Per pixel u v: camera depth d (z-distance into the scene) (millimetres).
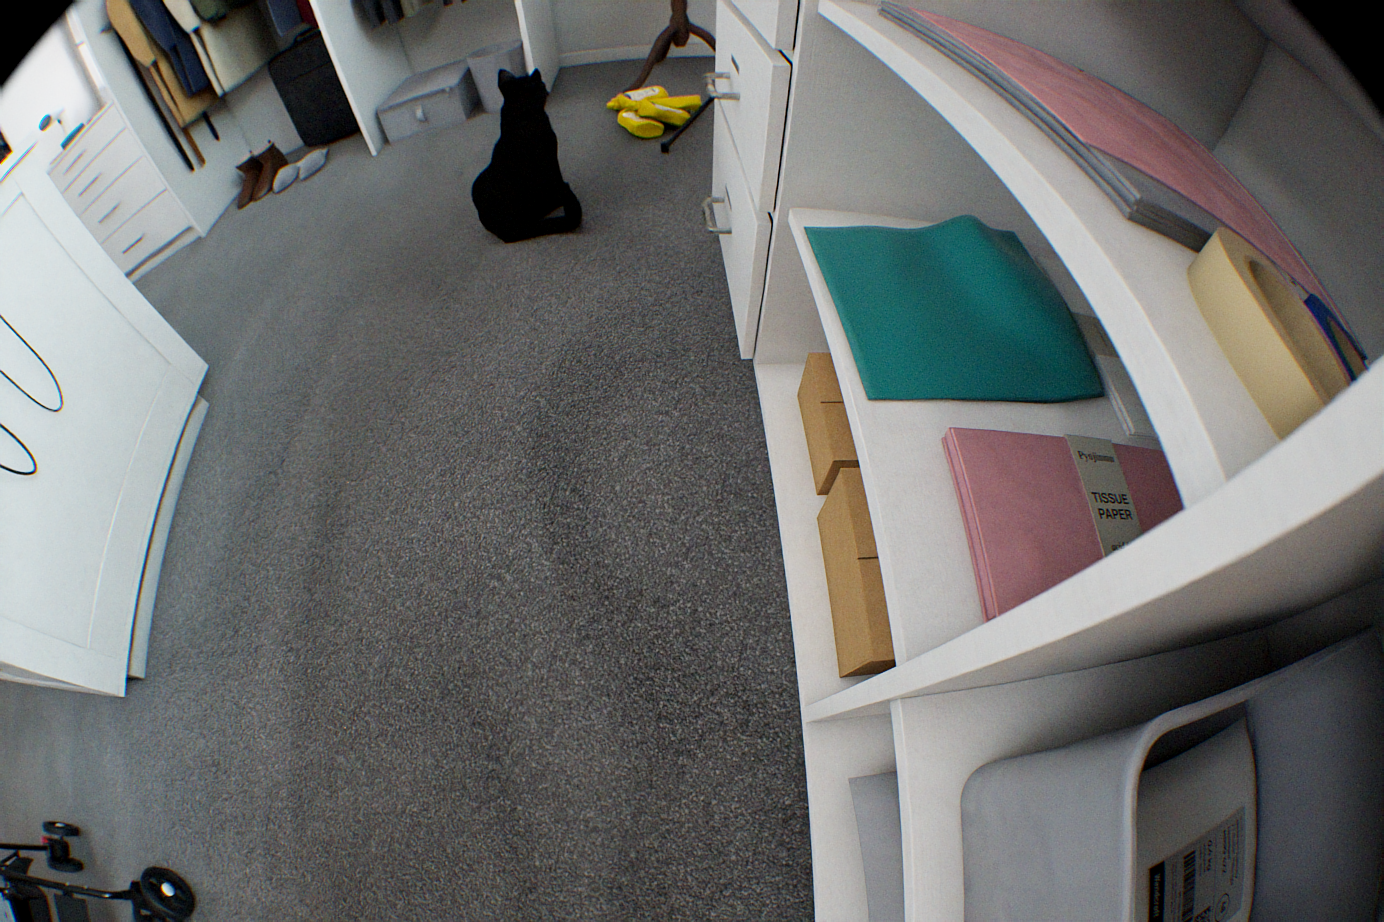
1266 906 225
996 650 197
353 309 941
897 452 369
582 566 750
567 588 741
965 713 333
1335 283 140
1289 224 168
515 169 834
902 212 455
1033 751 322
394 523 777
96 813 601
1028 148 131
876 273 419
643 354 861
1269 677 150
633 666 708
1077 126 121
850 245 433
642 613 729
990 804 265
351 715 688
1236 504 75
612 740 680
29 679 543
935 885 299
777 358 711
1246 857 233
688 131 1133
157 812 620
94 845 577
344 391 866
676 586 740
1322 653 150
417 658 713
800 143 382
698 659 710
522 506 779
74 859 538
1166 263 113
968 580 340
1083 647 193
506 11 1078
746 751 674
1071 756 203
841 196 443
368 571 754
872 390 382
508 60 1048
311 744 674
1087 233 113
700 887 622
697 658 710
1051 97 133
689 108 1117
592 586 741
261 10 591
